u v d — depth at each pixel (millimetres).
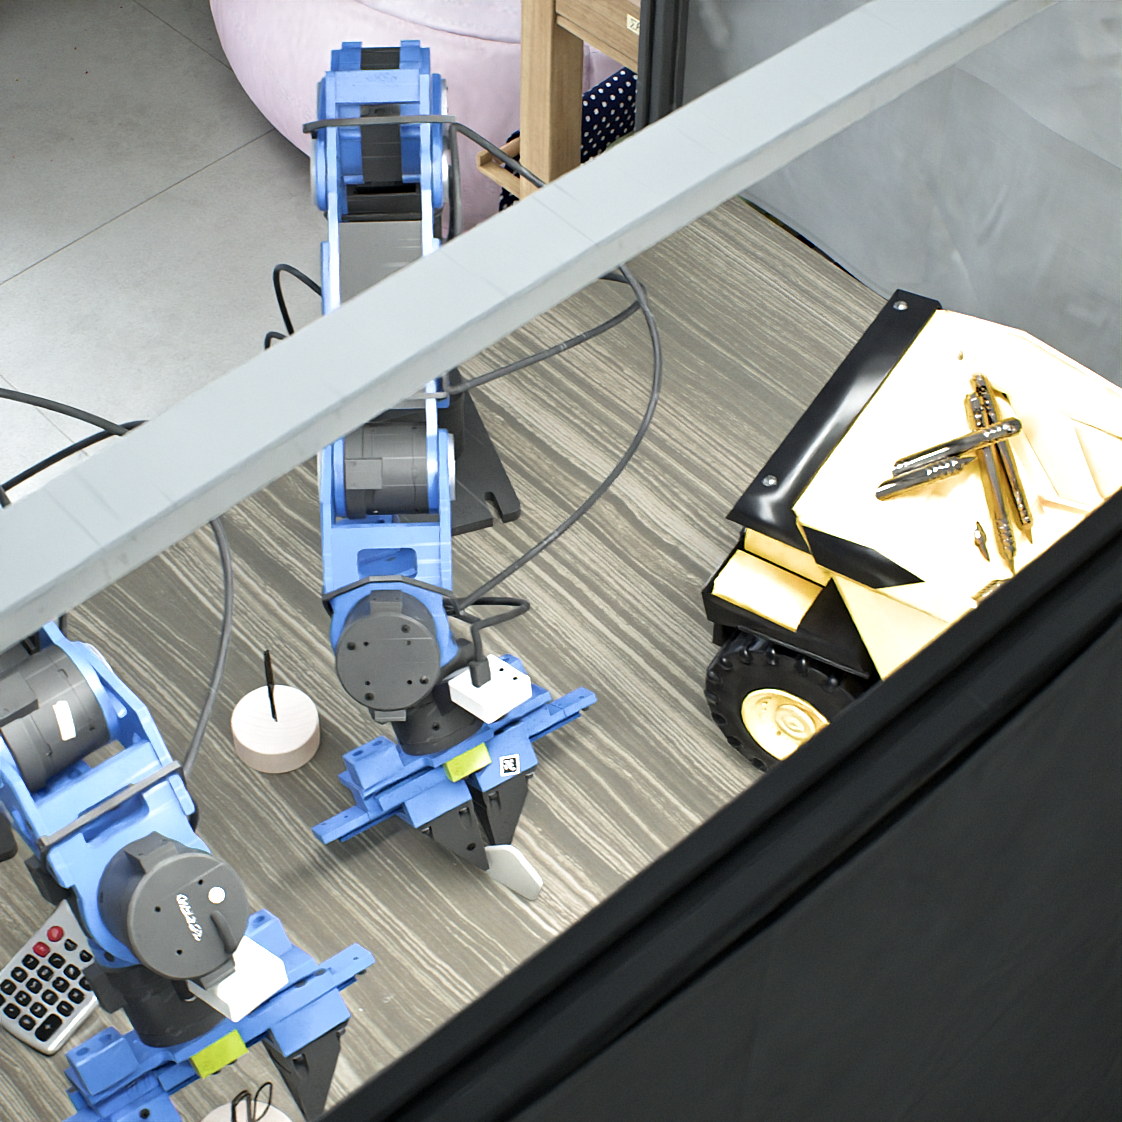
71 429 2833
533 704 1501
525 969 615
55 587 680
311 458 1797
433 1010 1484
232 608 1209
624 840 1572
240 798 1590
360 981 1498
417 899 1539
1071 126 1651
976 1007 851
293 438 720
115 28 3369
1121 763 799
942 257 1849
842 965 684
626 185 797
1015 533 1544
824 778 663
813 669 1497
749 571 1492
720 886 641
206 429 719
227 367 2905
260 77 2949
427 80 1398
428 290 761
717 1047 654
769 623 1479
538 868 1557
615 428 1822
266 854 1560
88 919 1106
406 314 754
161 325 2953
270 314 2968
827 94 833
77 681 1126
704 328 1896
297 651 1674
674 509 1767
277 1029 1204
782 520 1396
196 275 3015
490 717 1406
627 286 1928
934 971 769
